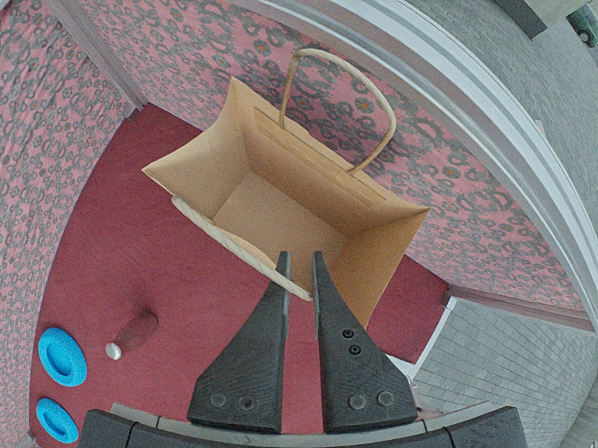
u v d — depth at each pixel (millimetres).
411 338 719
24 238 389
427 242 517
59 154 418
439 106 139
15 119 244
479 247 376
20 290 406
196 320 617
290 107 319
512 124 130
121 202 594
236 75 300
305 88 262
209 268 630
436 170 269
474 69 118
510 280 406
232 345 68
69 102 367
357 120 271
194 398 51
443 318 746
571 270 172
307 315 667
